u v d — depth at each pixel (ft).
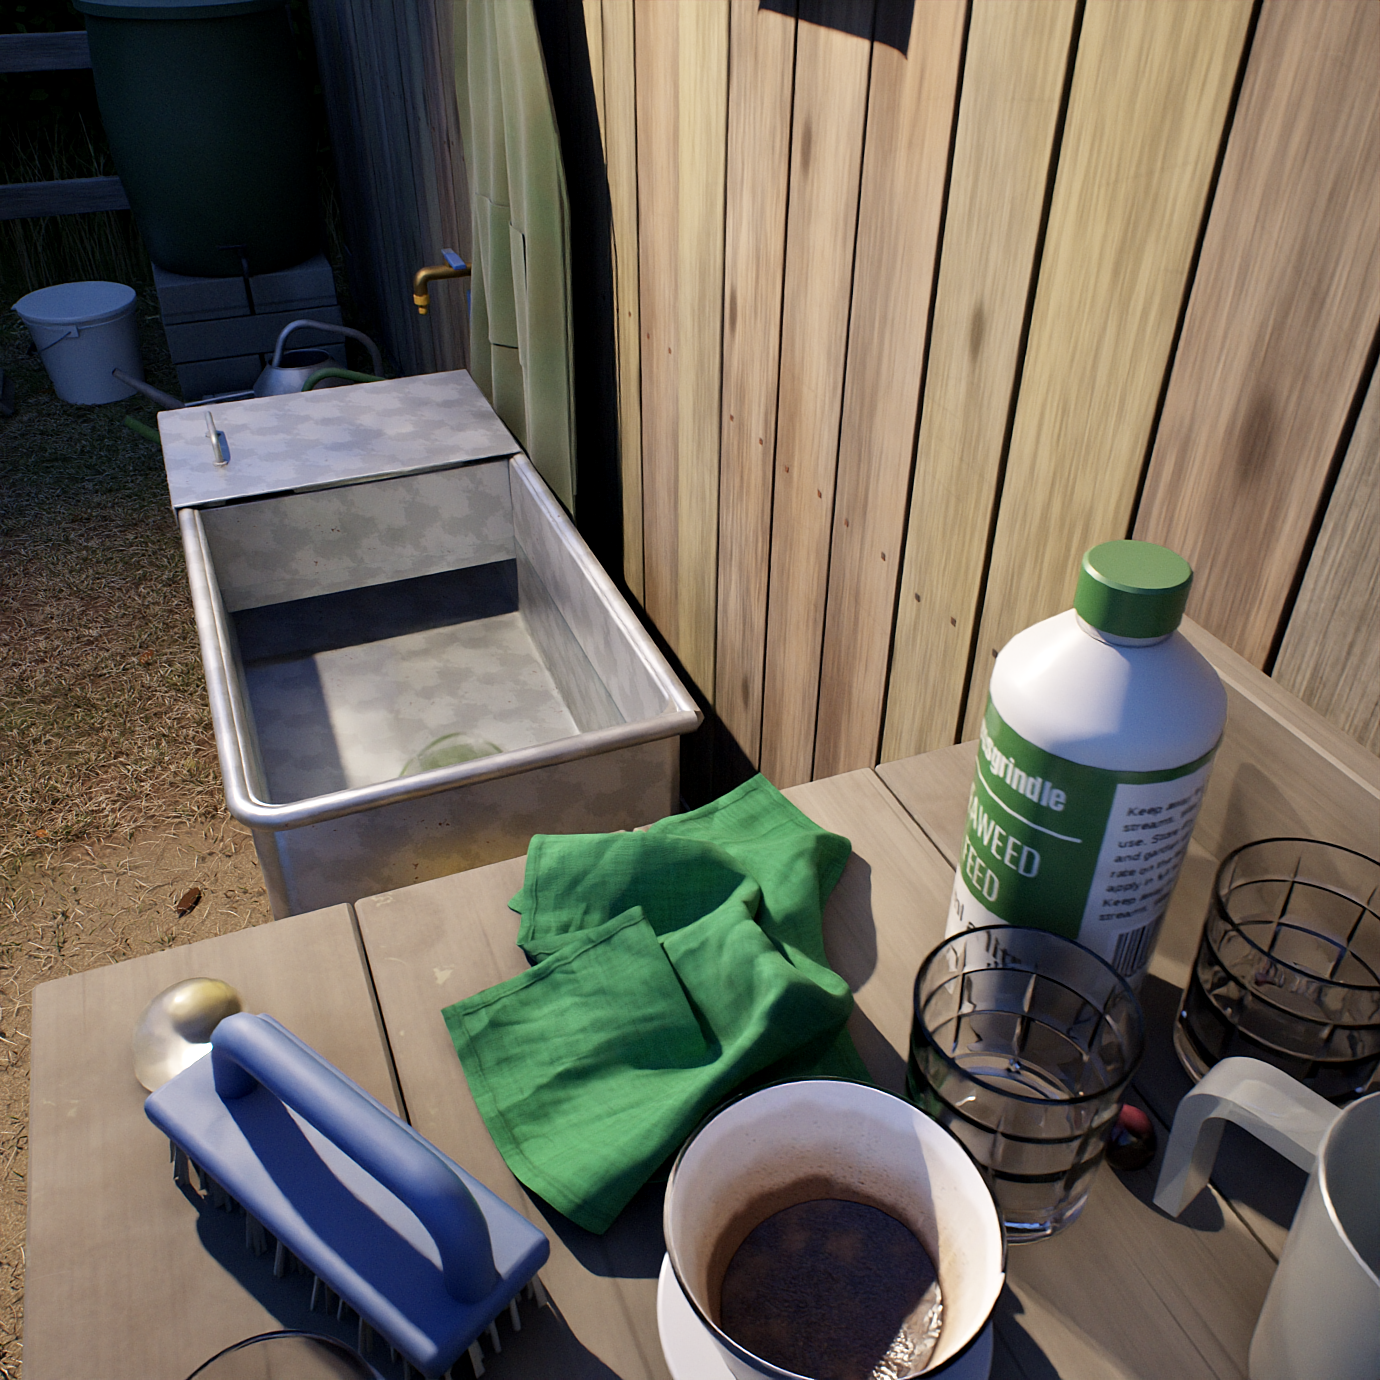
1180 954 2.041
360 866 4.143
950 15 2.798
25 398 11.008
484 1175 1.722
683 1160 1.448
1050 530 2.865
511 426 6.380
